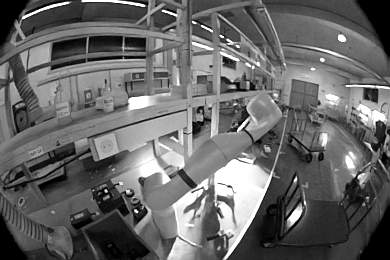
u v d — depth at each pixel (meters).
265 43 3.161
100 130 0.385
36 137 0.206
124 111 0.441
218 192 0.723
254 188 0.725
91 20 1.572
